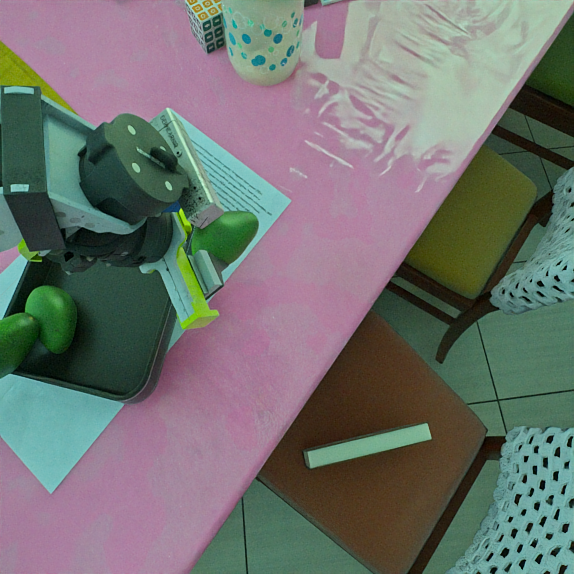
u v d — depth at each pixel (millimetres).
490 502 1177
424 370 828
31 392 515
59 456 491
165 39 711
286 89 677
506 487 700
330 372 825
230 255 455
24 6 736
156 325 541
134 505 473
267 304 555
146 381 480
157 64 693
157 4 739
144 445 496
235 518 1161
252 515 1163
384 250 568
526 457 709
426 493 751
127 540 459
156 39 711
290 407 496
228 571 1119
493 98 654
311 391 503
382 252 567
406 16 731
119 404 511
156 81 681
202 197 303
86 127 277
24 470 487
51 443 496
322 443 777
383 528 732
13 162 226
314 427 787
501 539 651
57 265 569
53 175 247
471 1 744
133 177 251
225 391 515
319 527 759
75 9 734
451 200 949
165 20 726
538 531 594
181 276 368
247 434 490
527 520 624
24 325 465
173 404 512
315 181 619
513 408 1262
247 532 1149
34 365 524
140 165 262
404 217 585
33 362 525
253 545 1139
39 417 506
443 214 937
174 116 330
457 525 1157
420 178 610
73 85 678
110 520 469
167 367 528
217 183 616
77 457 491
